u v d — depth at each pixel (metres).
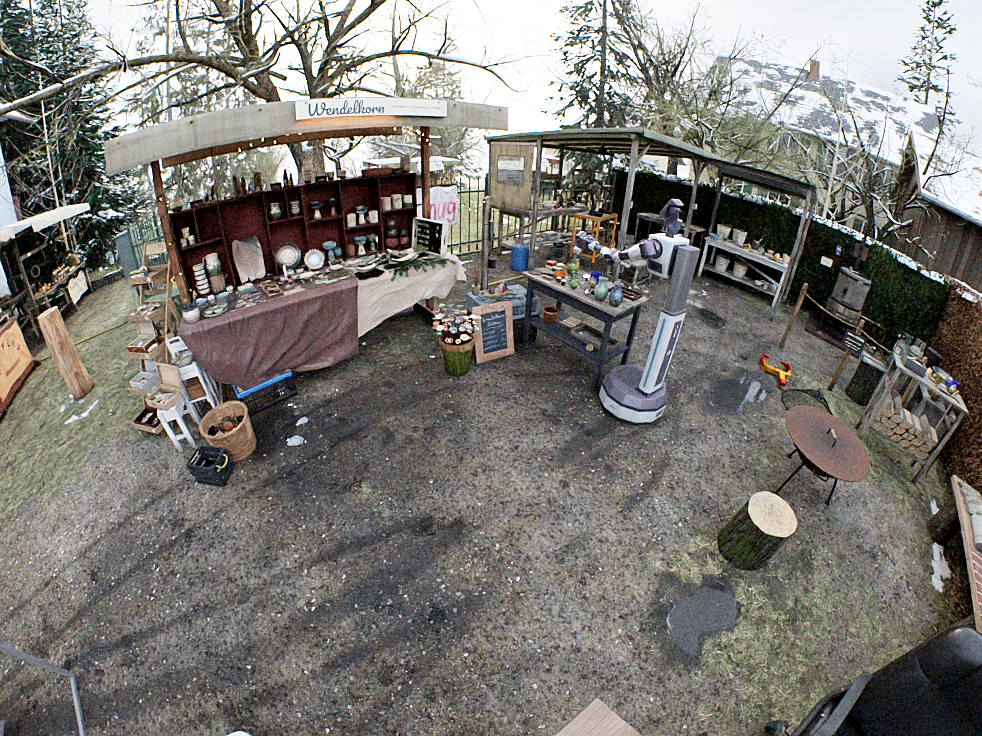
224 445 1.940
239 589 1.341
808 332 4.142
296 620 1.278
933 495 1.450
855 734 0.336
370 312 2.900
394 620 1.359
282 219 2.600
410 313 4.046
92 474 1.642
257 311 2.275
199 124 1.202
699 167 4.504
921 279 2.928
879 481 1.783
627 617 1.370
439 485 2.073
